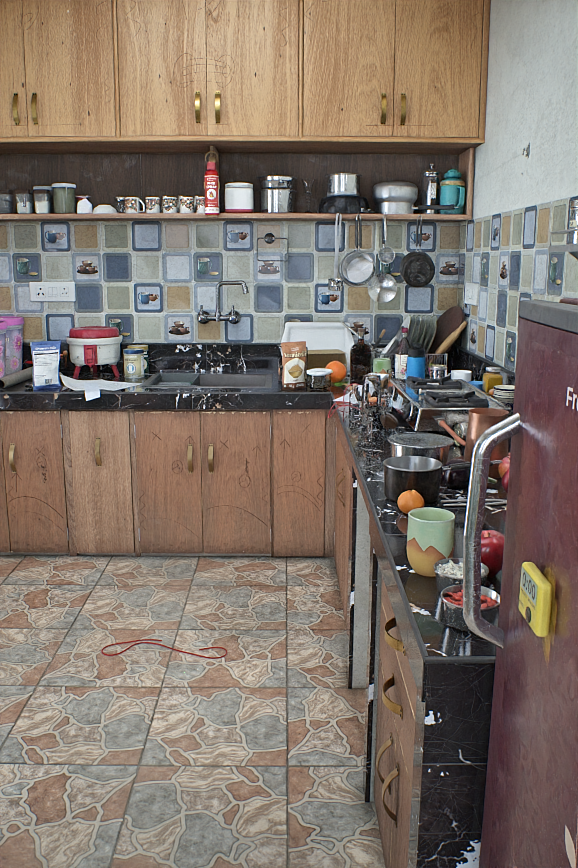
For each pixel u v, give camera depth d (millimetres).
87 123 3370
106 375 3851
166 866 1714
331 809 1903
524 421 868
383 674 1747
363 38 3300
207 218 3664
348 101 3355
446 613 1194
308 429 3422
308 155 3787
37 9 3268
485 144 3379
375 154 3786
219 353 3977
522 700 850
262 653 2679
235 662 2617
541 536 790
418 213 3847
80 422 3413
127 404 3372
